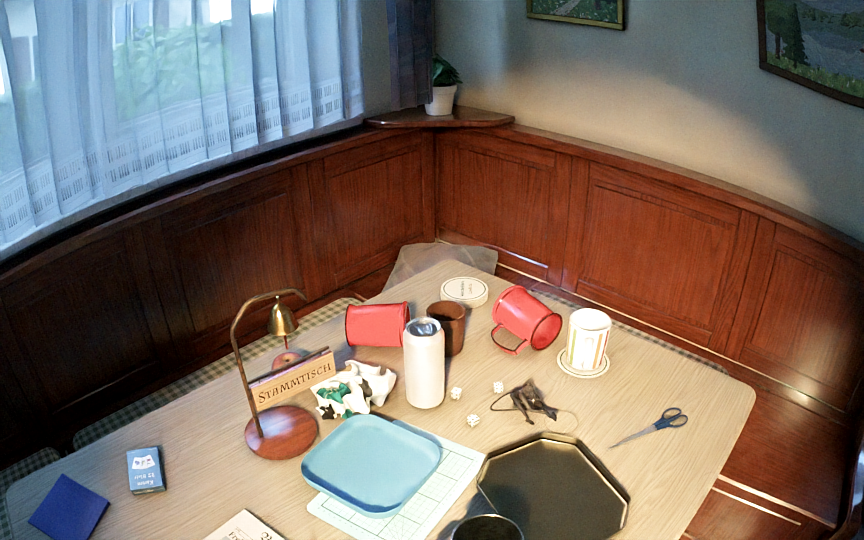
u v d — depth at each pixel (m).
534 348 1.063
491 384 1.002
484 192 1.951
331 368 0.906
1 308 1.012
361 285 1.918
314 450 0.834
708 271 1.441
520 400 0.942
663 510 0.709
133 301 1.353
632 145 1.551
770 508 1.026
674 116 1.410
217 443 0.869
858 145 0.960
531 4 1.563
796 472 1.008
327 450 0.857
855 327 1.069
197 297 1.503
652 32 1.339
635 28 1.373
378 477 0.810
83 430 1.203
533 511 0.742
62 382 1.220
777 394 1.297
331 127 1.663
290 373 0.853
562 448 0.851
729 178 1.354
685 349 1.535
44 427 1.182
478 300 1.222
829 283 1.123
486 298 1.247
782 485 0.988
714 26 1.181
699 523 1.227
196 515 0.725
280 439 0.859
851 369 1.103
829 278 1.119
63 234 1.160
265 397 0.837
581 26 1.496
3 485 0.944
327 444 0.860
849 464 0.964
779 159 1.202
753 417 1.236
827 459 1.006
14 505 0.642
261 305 1.691
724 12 1.131
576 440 0.849
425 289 1.298
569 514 0.729
